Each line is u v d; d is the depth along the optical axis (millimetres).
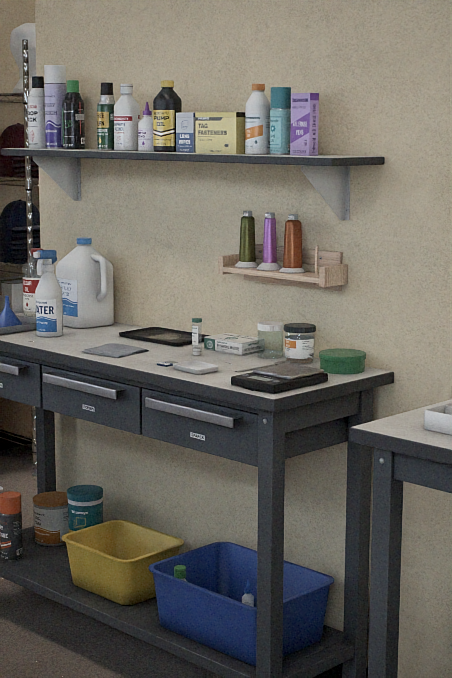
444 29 2744
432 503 2932
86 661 3404
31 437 5241
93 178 3682
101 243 3693
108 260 3602
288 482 3263
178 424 2945
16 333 3469
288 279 3048
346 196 2998
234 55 3209
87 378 3175
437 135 2792
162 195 3474
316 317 3120
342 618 3186
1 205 5434
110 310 3601
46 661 3403
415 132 2834
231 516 3436
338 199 2983
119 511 3793
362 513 2995
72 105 3521
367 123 2929
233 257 3230
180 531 3600
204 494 3505
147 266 3557
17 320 3550
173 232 3460
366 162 2854
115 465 3779
